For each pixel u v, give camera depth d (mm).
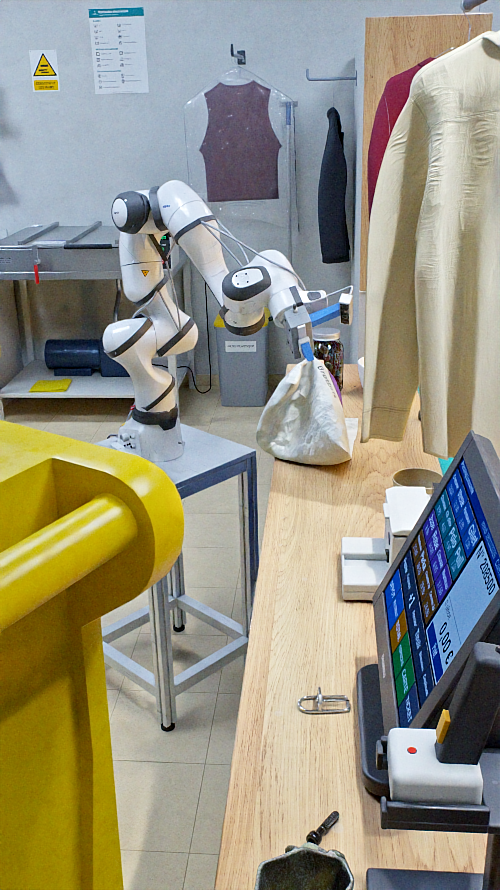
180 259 4713
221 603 3136
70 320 5345
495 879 835
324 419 1875
